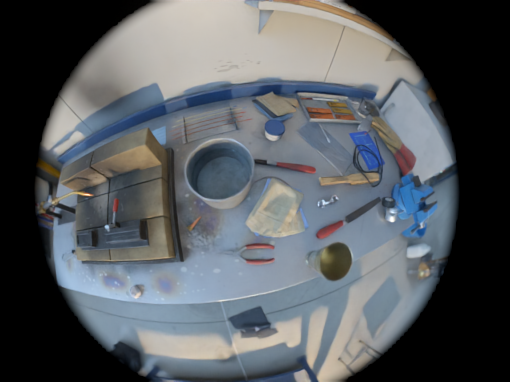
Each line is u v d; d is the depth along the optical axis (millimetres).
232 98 644
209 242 465
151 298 397
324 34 383
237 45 431
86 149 586
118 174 443
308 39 415
